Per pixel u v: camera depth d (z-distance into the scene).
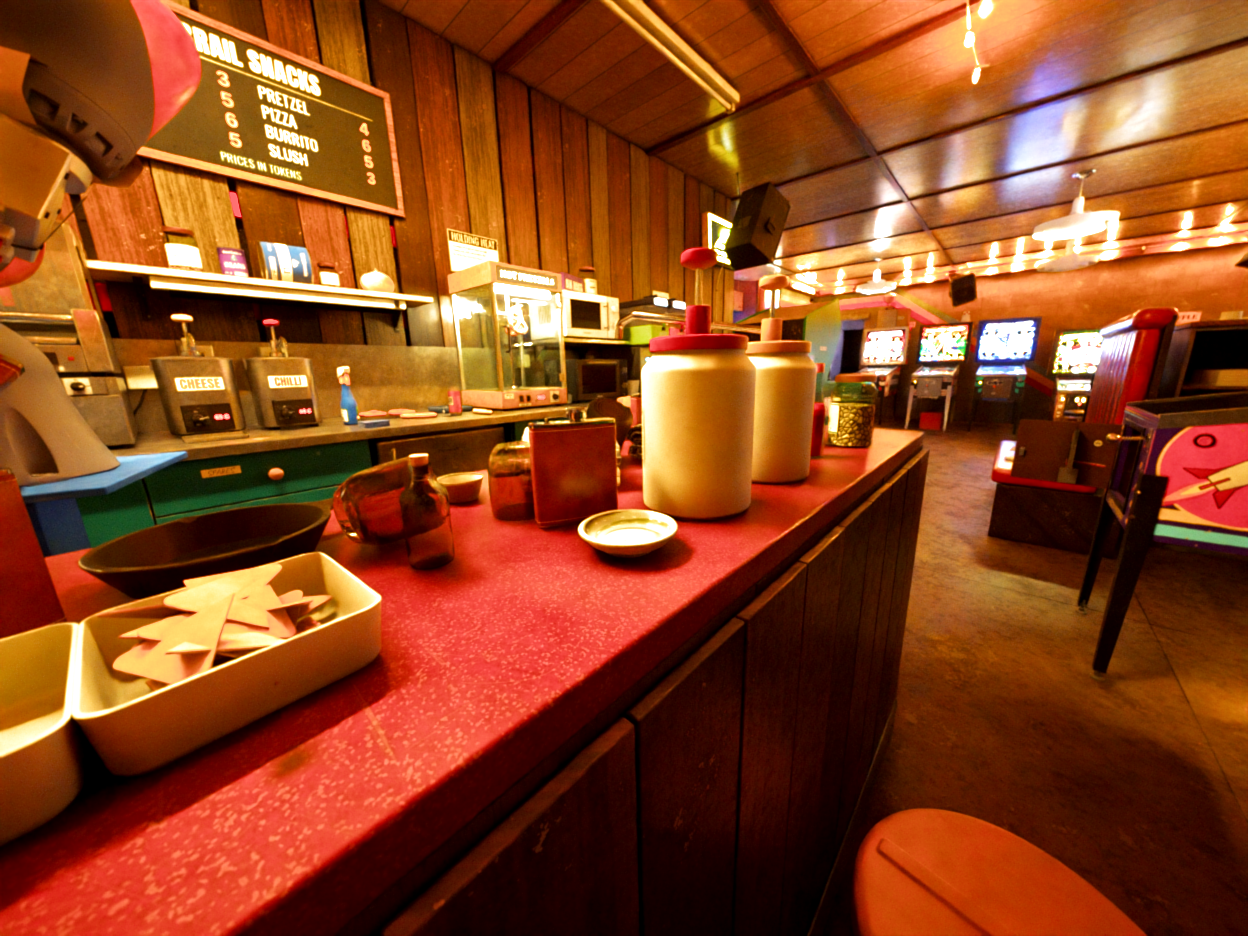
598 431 0.471
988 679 1.497
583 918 0.247
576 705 0.238
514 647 0.269
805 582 0.470
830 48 2.275
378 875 0.166
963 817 0.663
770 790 0.476
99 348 1.163
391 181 2.038
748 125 2.981
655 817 0.294
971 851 0.616
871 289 6.720
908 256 6.602
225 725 0.202
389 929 0.166
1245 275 5.823
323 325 1.936
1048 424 1.778
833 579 0.557
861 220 4.984
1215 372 2.293
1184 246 6.009
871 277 8.232
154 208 1.525
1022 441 1.846
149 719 0.181
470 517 0.513
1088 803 1.071
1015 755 1.206
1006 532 2.670
